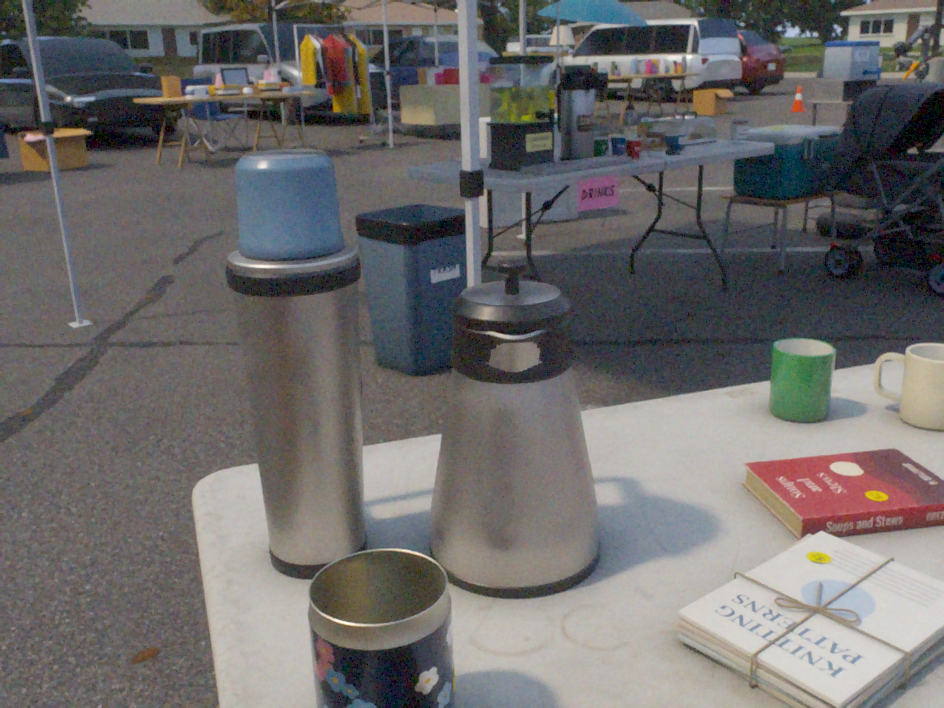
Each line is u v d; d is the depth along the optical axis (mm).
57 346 4192
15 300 5037
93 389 3625
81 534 2509
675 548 924
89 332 4397
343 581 684
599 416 1262
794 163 5013
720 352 3853
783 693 701
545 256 5748
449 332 3707
